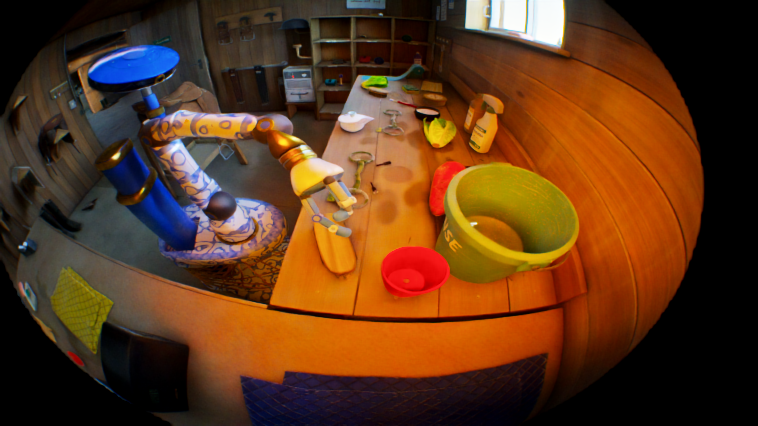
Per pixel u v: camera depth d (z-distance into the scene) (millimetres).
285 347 349
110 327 194
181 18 1653
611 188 309
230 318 390
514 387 209
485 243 308
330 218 539
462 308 403
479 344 330
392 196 651
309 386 274
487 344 326
